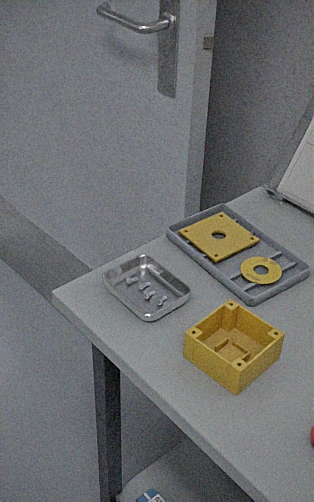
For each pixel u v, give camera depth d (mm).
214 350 837
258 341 846
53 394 1742
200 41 1070
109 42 1233
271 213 1080
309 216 1076
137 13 1139
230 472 725
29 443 1623
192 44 1070
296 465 715
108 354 855
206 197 1717
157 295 915
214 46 1468
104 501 1277
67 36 1328
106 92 1309
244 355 816
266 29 1333
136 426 1670
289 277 952
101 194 1493
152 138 1259
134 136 1300
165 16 1075
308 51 1275
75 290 924
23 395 1737
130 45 1190
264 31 1339
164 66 1137
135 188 1377
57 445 1620
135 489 1273
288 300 918
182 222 1028
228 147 1570
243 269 949
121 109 1295
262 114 1439
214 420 758
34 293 2044
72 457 1595
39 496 1513
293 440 739
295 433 747
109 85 1291
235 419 760
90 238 1623
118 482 1237
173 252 995
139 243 1458
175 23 1072
